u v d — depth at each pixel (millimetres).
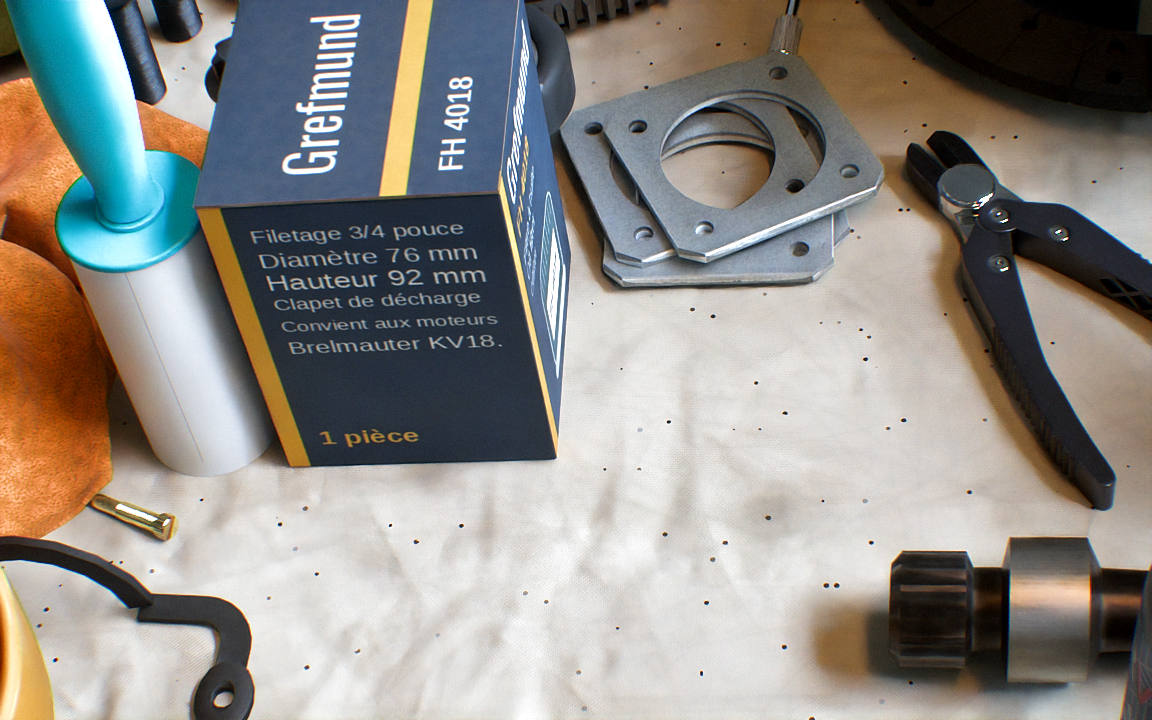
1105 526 662
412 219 617
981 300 705
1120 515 664
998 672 636
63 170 752
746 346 721
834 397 704
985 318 707
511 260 628
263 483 709
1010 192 735
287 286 642
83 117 606
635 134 764
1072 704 627
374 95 635
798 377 711
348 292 642
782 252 734
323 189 614
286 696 659
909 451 688
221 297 665
